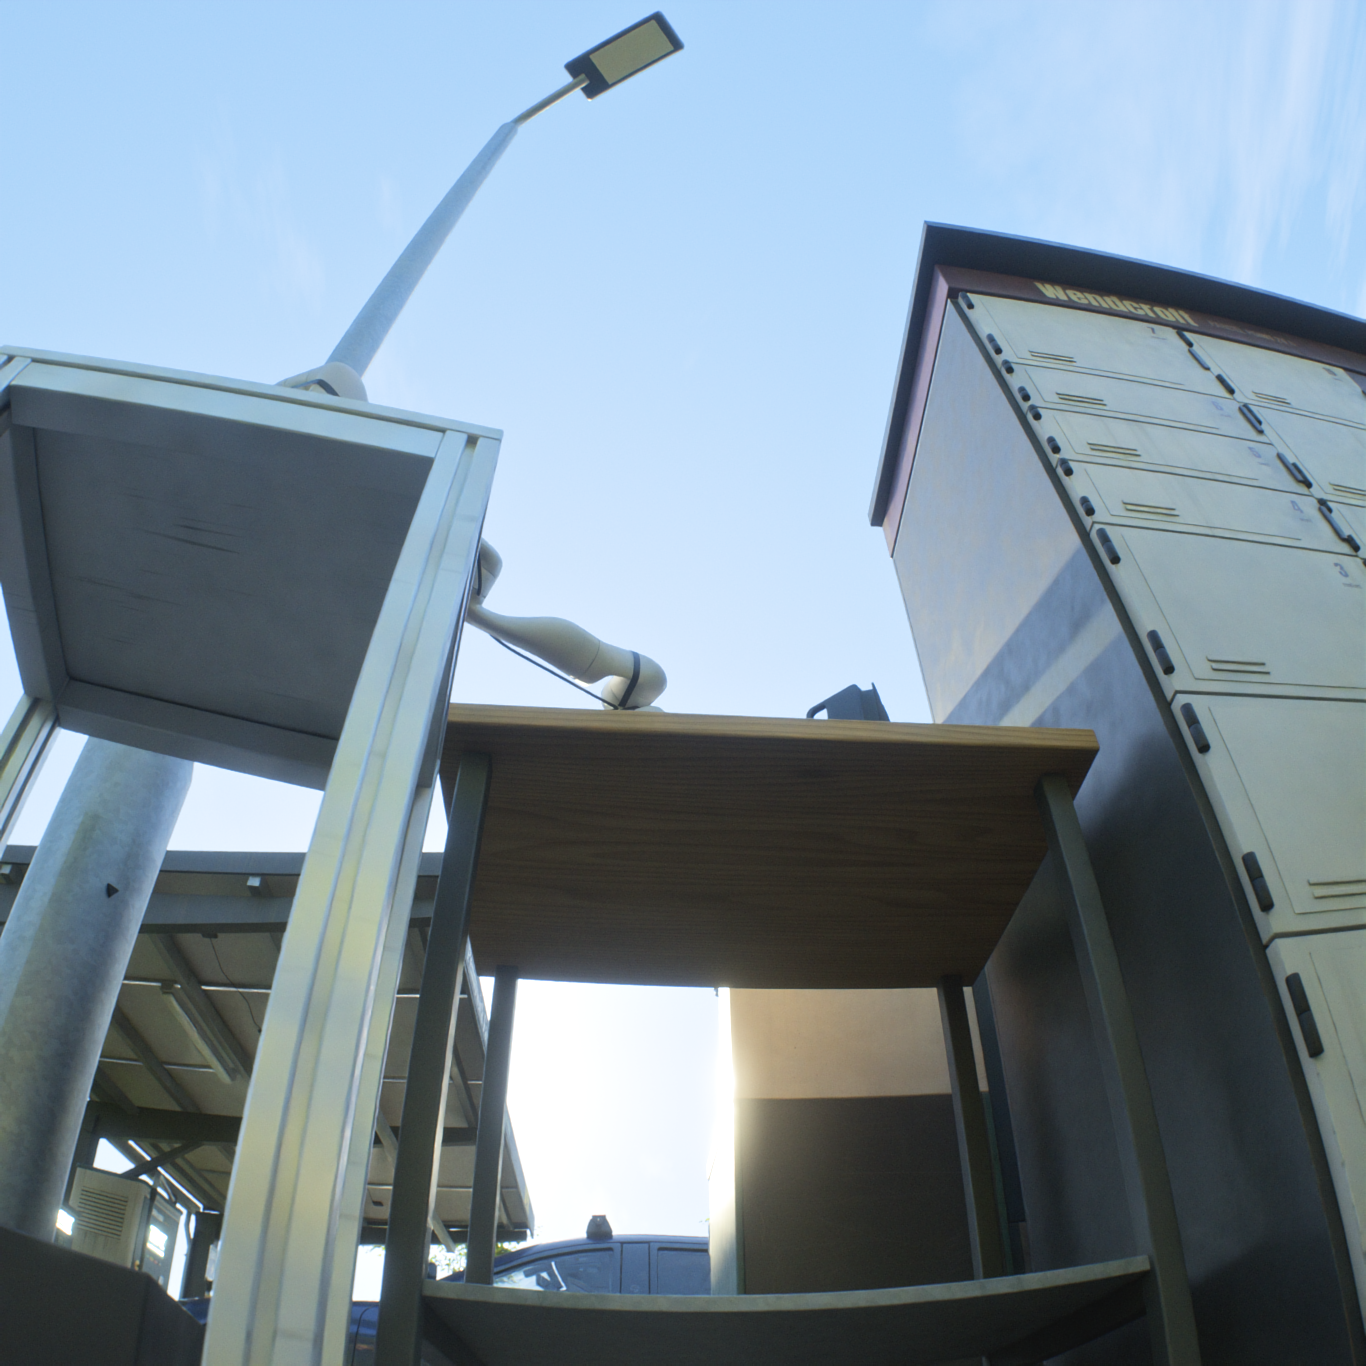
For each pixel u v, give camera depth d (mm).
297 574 774
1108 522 1146
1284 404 1503
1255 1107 685
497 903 1196
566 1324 682
